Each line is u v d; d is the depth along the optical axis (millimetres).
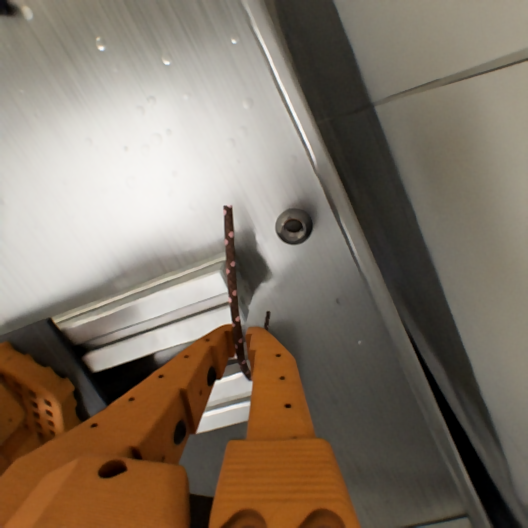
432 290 322
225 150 216
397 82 172
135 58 202
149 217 237
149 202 233
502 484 437
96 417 78
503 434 296
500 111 101
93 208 239
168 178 226
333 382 270
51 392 218
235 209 229
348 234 176
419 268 337
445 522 309
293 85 155
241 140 213
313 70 451
